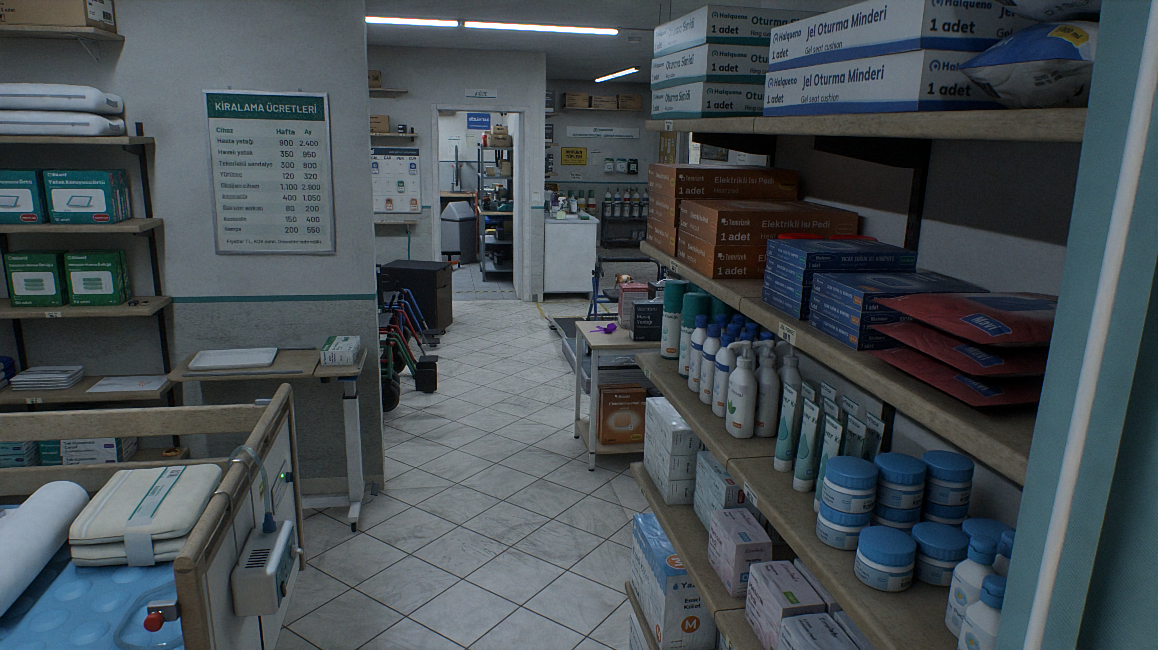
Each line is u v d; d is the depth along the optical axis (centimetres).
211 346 357.7
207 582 150.0
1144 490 53.8
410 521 361.9
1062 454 57.5
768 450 149.6
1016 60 73.0
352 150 347.6
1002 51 76.1
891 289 105.2
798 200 186.8
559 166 1206.3
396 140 760.6
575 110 1188.8
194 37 323.5
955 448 130.9
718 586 162.3
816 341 109.9
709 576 165.9
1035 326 80.6
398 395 496.5
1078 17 74.0
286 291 358.0
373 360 374.4
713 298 189.0
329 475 385.1
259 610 171.7
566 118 1189.3
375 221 763.5
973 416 80.9
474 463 426.8
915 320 95.9
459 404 517.1
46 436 226.1
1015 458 71.4
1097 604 58.2
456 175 1119.1
